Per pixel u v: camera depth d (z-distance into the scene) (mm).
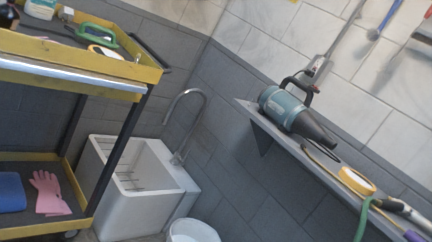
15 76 916
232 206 1679
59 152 1694
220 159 1763
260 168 1580
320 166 1087
